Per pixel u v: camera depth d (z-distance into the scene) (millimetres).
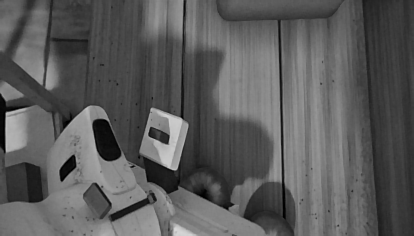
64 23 1389
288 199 454
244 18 483
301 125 471
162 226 310
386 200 429
